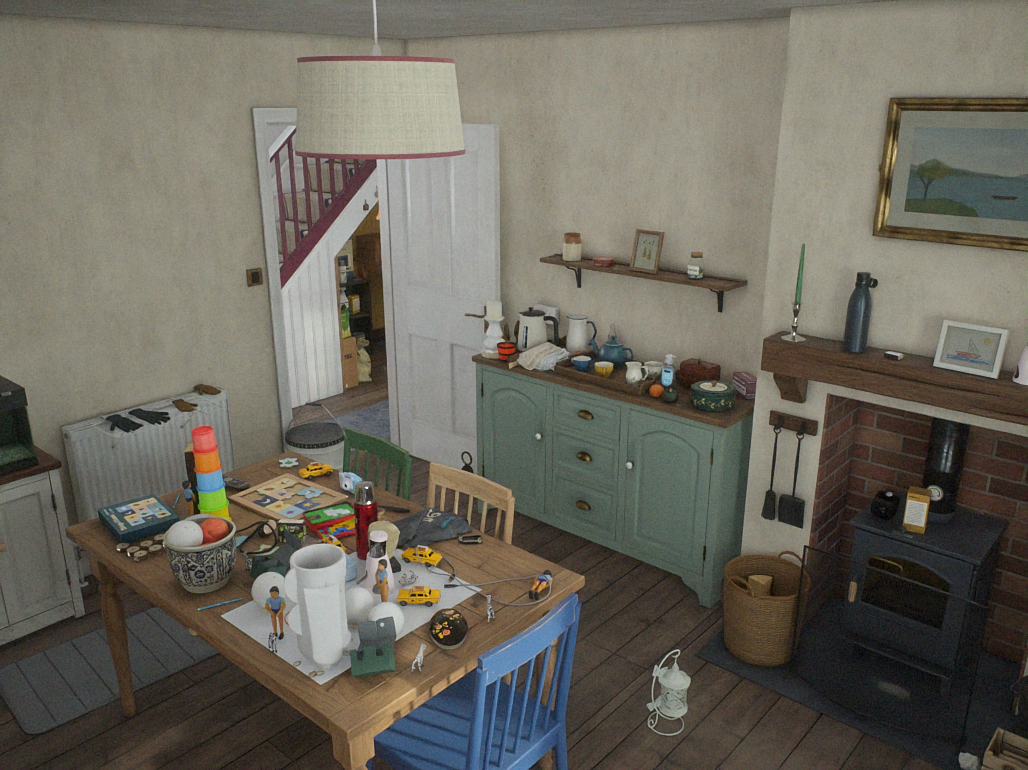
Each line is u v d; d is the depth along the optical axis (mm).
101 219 3783
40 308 3670
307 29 4106
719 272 3888
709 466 3623
